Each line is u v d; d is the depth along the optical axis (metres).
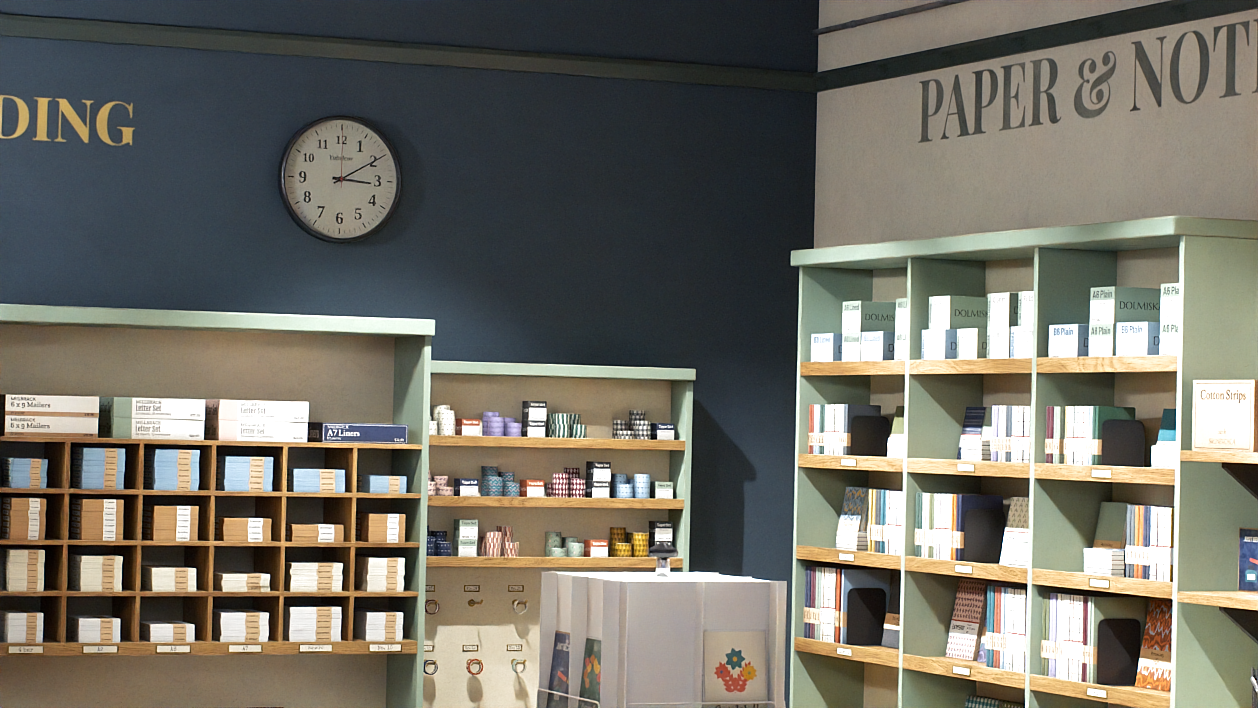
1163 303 7.403
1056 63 8.297
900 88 9.087
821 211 9.524
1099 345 7.651
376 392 8.980
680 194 9.392
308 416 8.900
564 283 9.242
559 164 9.239
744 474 9.465
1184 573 7.250
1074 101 8.207
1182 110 7.744
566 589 5.506
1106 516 7.853
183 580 8.499
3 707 8.550
